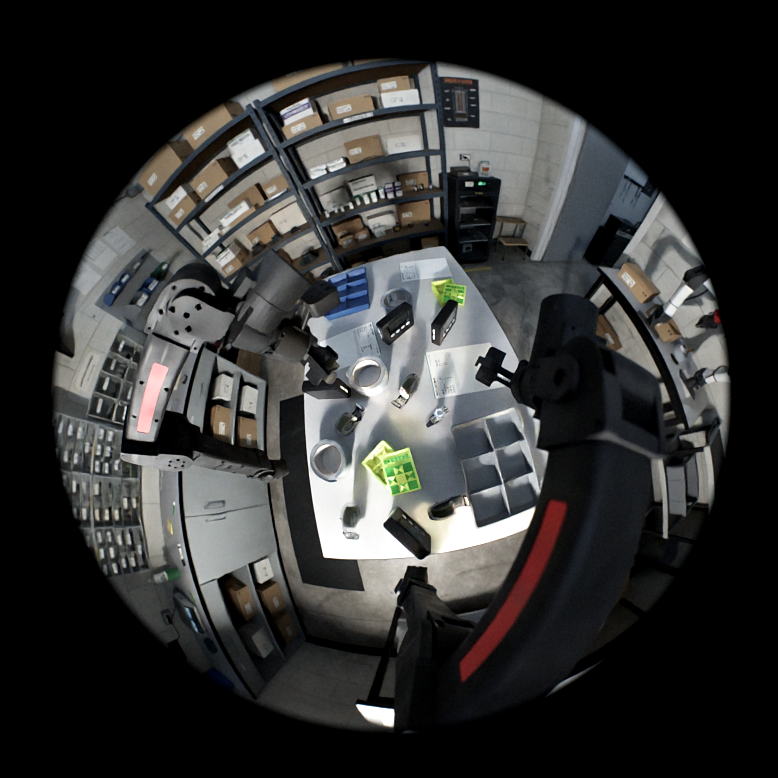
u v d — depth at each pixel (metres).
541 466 0.367
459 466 0.418
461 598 0.822
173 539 0.480
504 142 0.579
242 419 1.351
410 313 0.513
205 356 0.968
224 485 0.910
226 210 0.860
